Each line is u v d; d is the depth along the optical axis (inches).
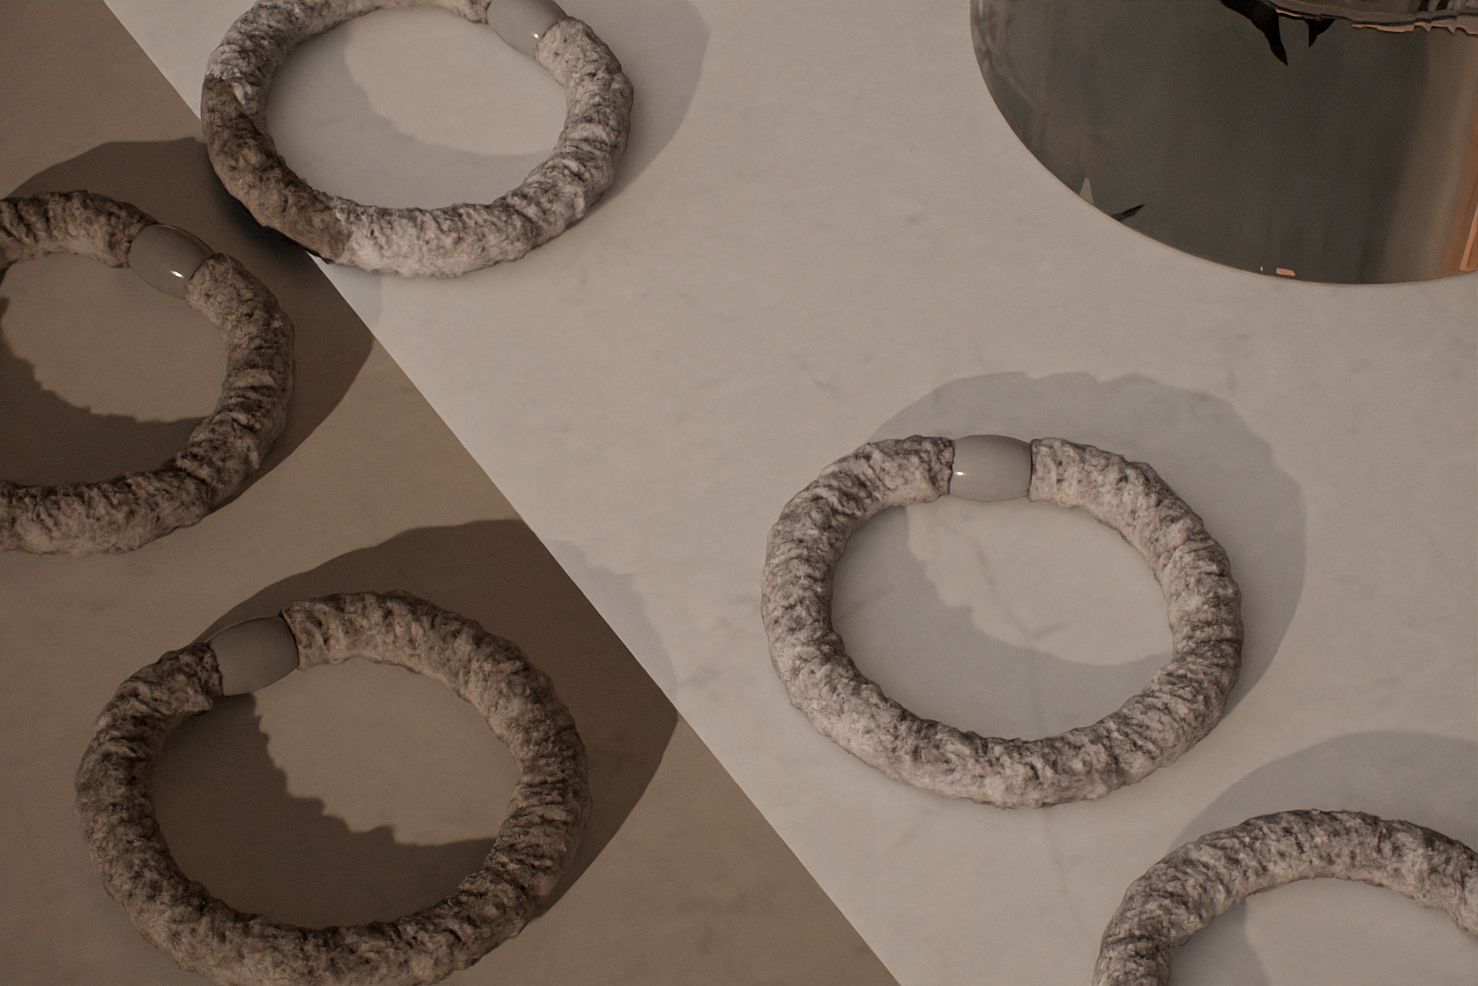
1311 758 19.98
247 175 21.79
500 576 20.52
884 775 19.83
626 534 20.72
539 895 19.08
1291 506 20.98
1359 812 19.45
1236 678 20.04
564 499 20.85
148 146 22.32
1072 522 20.86
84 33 22.85
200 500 20.46
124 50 22.78
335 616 19.91
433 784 19.71
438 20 23.01
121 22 22.92
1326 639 20.44
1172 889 19.05
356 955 18.70
